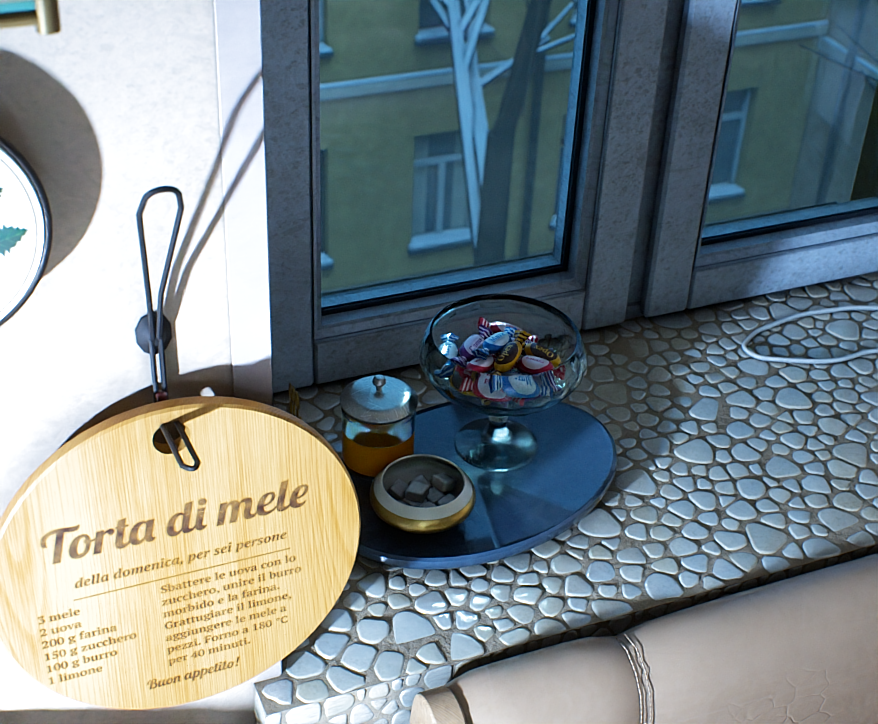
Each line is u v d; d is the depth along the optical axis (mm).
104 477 990
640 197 1588
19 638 1031
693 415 1555
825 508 1437
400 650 1253
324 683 1217
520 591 1318
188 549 1051
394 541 1336
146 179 916
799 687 1293
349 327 1541
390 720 1253
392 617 1285
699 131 1569
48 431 993
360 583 1317
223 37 881
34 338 948
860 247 1772
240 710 1227
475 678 1200
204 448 1011
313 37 1338
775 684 1278
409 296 1576
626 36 1462
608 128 1519
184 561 1055
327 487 1073
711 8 1484
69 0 833
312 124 1386
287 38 1316
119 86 874
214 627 1099
